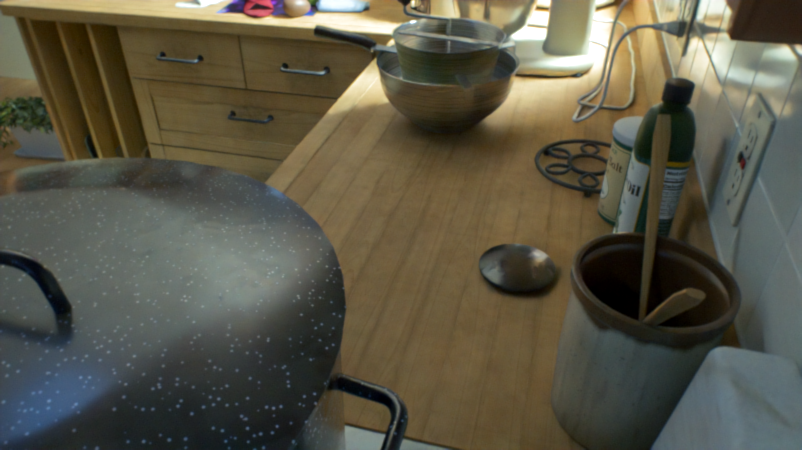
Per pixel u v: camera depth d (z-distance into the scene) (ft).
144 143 7.434
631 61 4.691
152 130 6.775
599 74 4.506
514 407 2.036
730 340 1.825
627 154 2.680
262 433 0.826
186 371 0.875
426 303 2.463
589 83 4.364
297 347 0.950
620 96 4.168
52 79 6.883
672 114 2.199
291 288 1.055
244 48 5.904
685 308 1.296
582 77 4.460
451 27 3.845
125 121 7.047
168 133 6.740
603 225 2.904
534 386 2.108
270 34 5.670
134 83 6.484
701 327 1.541
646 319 1.540
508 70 3.790
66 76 7.071
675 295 1.255
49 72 6.828
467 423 1.985
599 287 1.965
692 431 1.399
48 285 0.923
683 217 2.555
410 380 2.135
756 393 1.289
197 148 6.748
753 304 1.753
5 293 0.984
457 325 2.358
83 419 0.797
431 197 3.124
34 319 0.939
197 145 6.725
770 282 1.650
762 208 1.793
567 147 3.561
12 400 0.817
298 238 1.189
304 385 0.897
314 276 1.096
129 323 0.937
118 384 0.842
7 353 0.883
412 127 3.799
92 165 1.436
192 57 6.116
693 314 1.863
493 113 3.959
